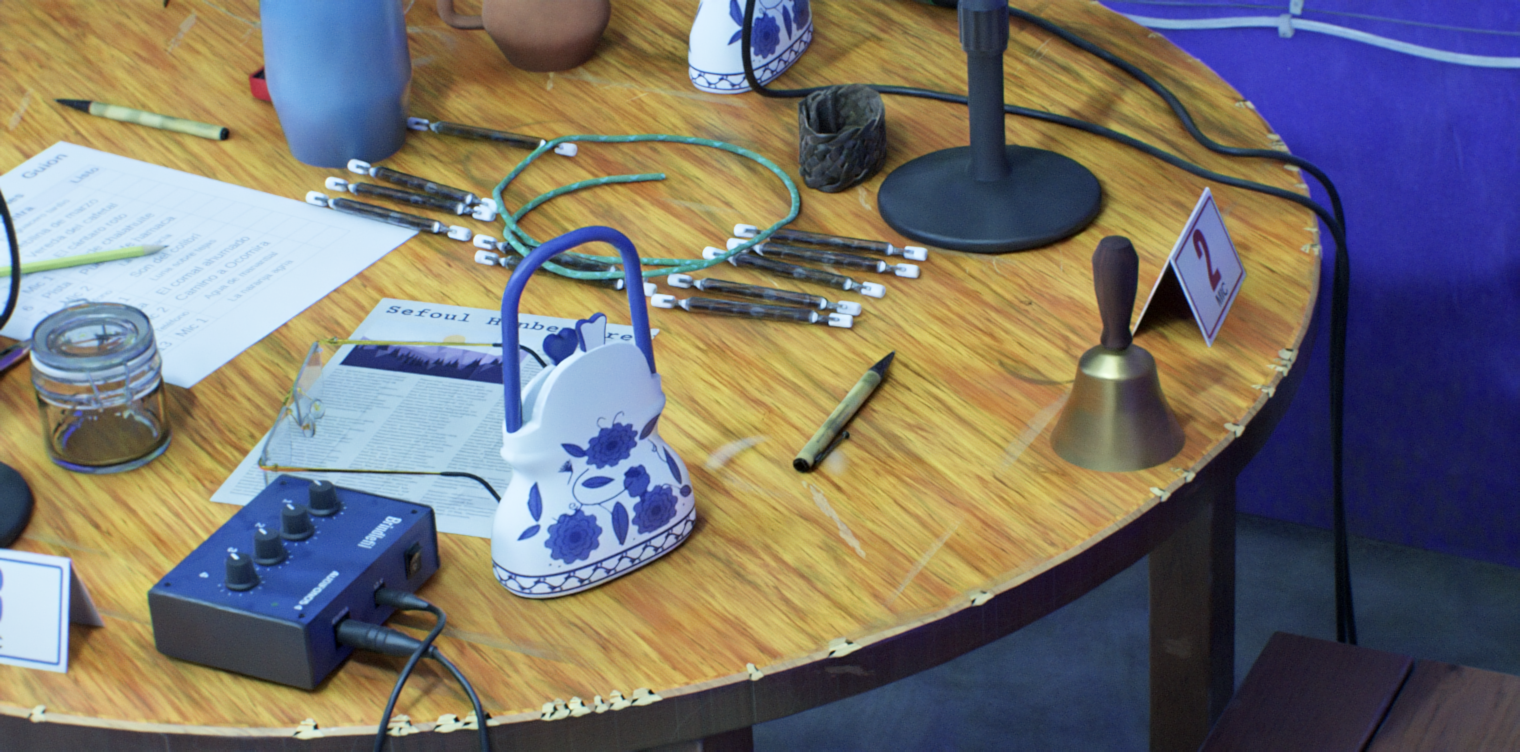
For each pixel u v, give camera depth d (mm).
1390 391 3401
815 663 2070
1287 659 2560
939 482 2208
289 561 2087
